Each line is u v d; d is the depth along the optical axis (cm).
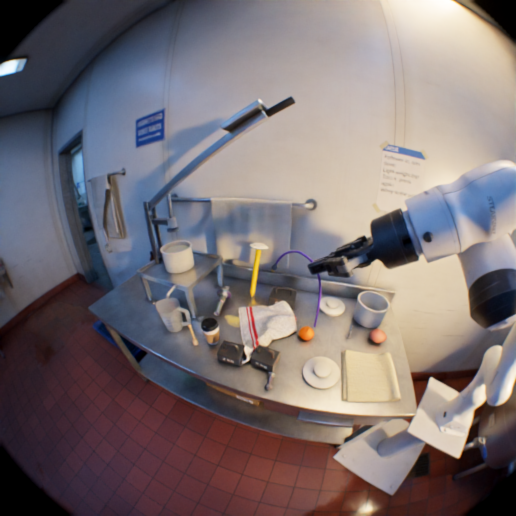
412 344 99.8
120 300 85.2
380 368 55.2
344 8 33.4
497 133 35.4
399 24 29.2
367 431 54.1
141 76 73.7
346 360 60.4
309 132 71.6
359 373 54.8
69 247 204.8
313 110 66.6
